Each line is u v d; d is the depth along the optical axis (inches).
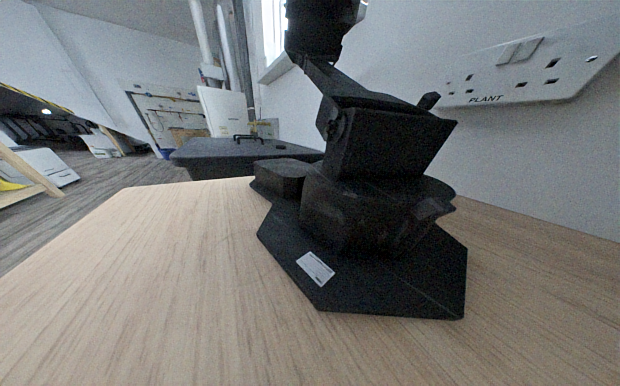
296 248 4.66
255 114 54.02
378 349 2.82
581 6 6.21
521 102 7.25
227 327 2.97
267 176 8.21
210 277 3.90
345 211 3.66
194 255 4.51
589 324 3.47
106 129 103.07
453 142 10.64
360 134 3.46
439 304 3.39
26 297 3.22
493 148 9.14
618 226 6.62
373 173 4.39
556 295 4.09
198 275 3.93
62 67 76.84
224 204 7.43
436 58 10.35
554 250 5.86
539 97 6.75
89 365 2.41
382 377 2.50
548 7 6.78
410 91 12.14
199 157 13.57
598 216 6.94
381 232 3.69
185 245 4.84
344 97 4.08
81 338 2.69
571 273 4.84
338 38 8.95
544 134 7.60
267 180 8.42
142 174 81.88
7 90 112.56
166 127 108.74
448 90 9.23
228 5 47.34
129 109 95.77
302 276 3.80
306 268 4.01
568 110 6.94
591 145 6.70
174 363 2.49
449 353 2.84
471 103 8.55
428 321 3.31
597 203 6.89
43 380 2.25
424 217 2.93
